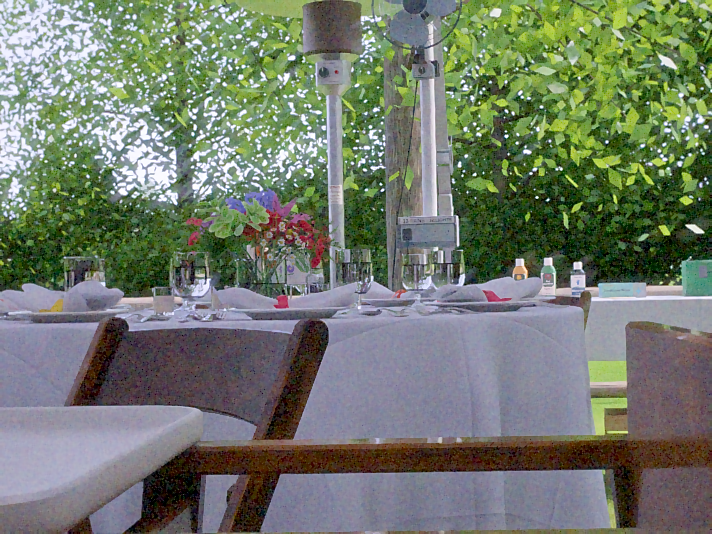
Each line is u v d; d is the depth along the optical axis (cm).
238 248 2958.5
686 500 69.5
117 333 192.0
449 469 91.2
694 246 3059.2
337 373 248.8
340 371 249.0
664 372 75.5
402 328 254.6
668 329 75.6
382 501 252.6
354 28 561.6
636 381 86.0
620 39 2869.6
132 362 187.5
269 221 316.8
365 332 251.8
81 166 3214.9
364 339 251.5
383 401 251.5
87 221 3178.1
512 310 285.0
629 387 89.1
